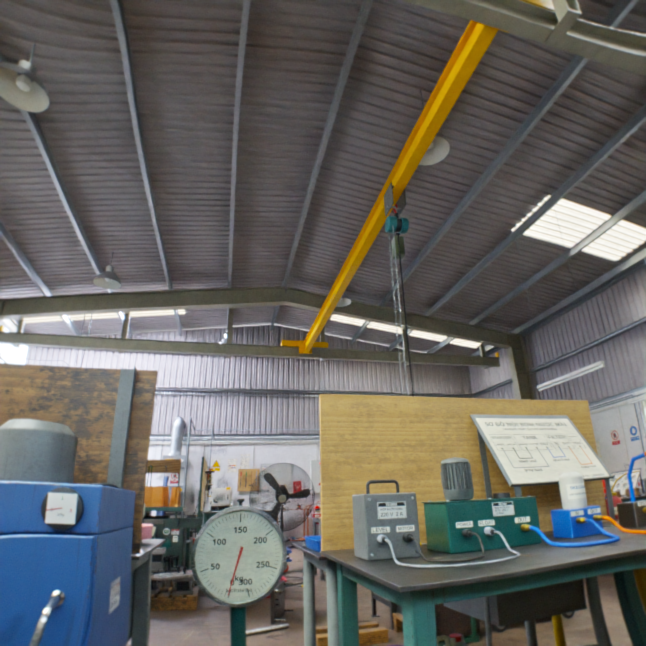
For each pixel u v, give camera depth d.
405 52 4.699
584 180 6.154
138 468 1.082
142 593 1.384
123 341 8.323
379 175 6.509
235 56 4.568
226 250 8.206
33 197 5.912
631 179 5.952
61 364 10.302
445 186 6.582
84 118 4.912
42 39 4.000
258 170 6.330
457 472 1.298
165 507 5.405
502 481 1.627
